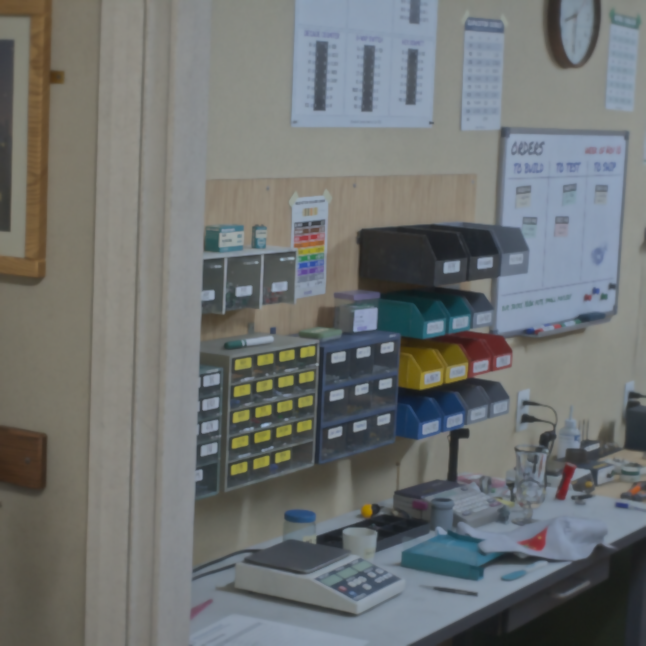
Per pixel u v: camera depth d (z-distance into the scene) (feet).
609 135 15.924
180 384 6.625
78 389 6.623
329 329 11.418
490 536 11.835
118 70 6.311
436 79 13.017
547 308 15.174
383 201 12.453
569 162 15.233
